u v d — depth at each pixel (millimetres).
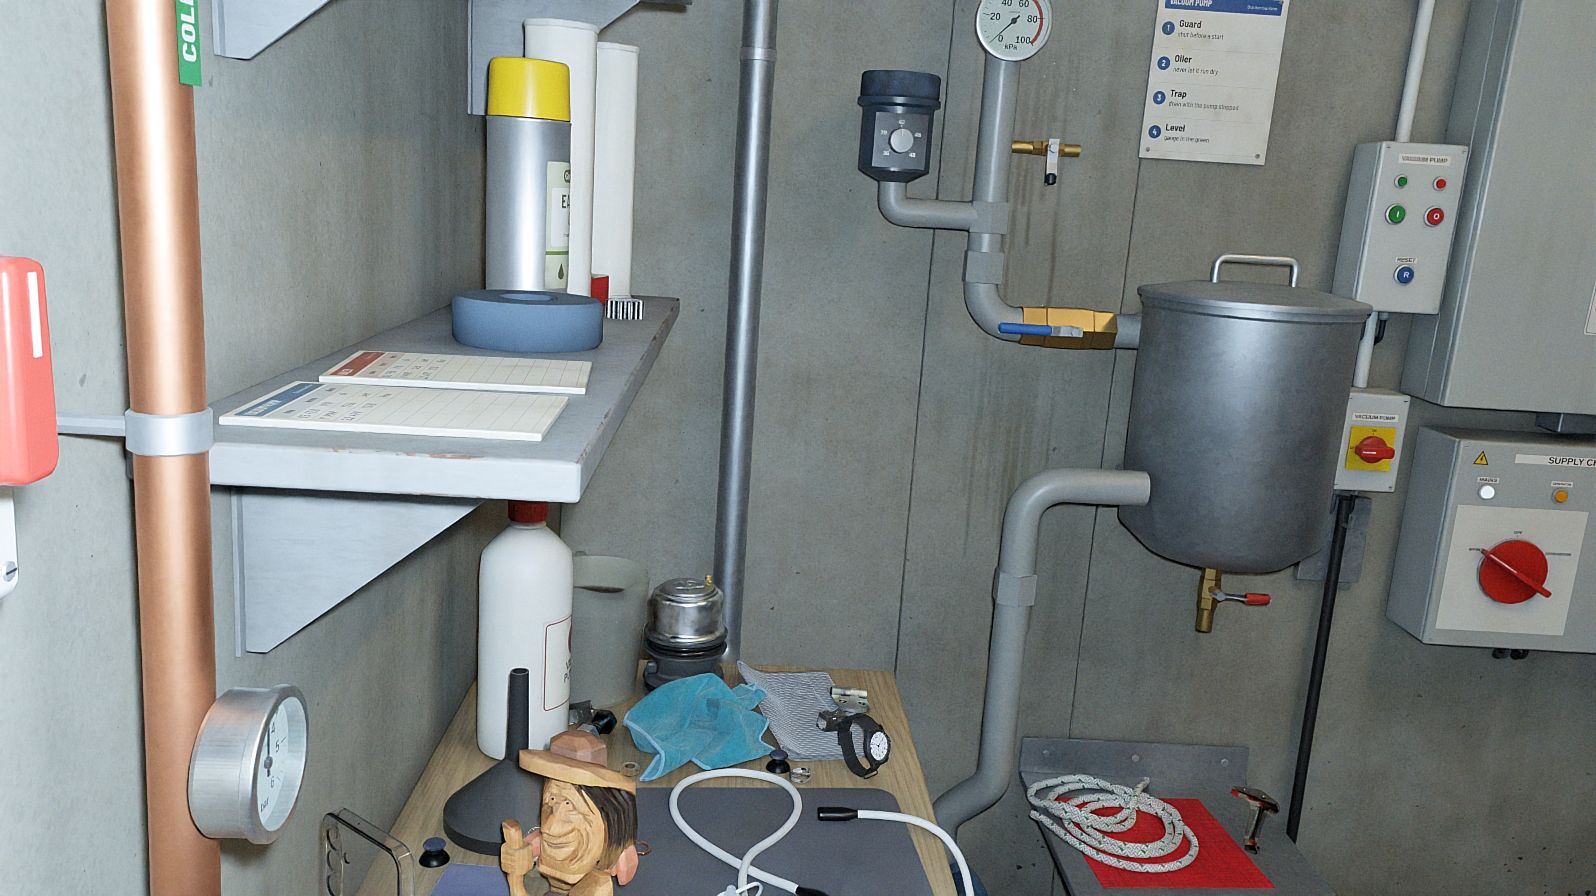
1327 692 2055
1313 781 2089
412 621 1071
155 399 472
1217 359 1613
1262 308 1571
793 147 1829
